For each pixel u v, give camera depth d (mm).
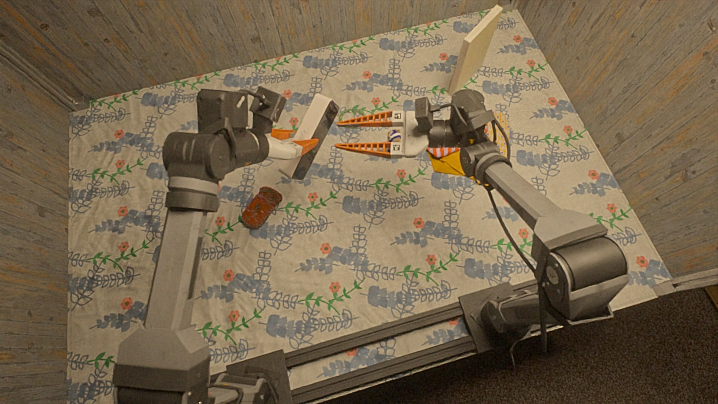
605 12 885
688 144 771
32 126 939
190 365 403
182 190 422
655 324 1565
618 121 933
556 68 1105
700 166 759
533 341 1549
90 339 869
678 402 1460
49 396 784
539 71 1125
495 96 1095
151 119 1085
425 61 1145
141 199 994
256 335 866
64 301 891
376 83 1119
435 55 1153
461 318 872
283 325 873
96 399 823
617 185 987
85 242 954
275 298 896
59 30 899
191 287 426
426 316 847
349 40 1177
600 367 1509
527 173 1004
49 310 842
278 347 856
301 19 1058
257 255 934
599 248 450
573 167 1008
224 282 911
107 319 884
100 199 996
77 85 1052
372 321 873
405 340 857
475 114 637
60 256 916
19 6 826
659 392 1474
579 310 471
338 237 948
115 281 917
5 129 855
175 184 421
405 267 918
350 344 827
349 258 928
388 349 851
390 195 987
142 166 1030
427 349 821
